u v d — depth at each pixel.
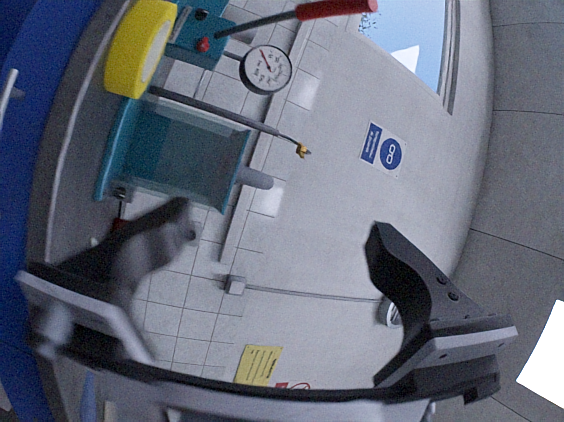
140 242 0.101
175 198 0.125
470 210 1.717
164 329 1.026
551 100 1.137
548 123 1.185
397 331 1.635
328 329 1.370
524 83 1.366
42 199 0.182
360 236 1.316
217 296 1.090
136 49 0.205
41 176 0.178
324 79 1.081
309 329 1.319
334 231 1.249
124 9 0.176
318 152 1.138
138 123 0.490
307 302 1.275
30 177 0.194
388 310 1.416
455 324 0.069
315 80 1.063
